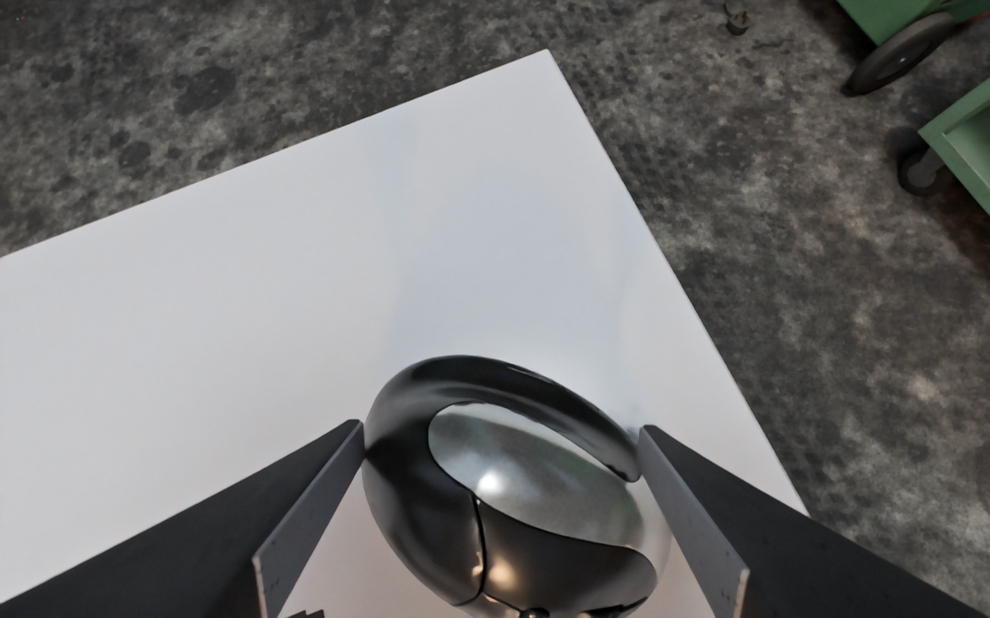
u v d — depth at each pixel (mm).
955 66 965
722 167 946
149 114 1168
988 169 750
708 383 151
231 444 161
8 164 1166
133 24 1286
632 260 167
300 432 160
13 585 154
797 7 1055
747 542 72
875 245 860
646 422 149
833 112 959
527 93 197
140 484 160
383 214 185
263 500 82
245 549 69
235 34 1229
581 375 156
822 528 76
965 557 692
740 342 828
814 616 58
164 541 71
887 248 856
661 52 1059
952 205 868
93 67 1247
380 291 174
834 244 868
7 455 169
